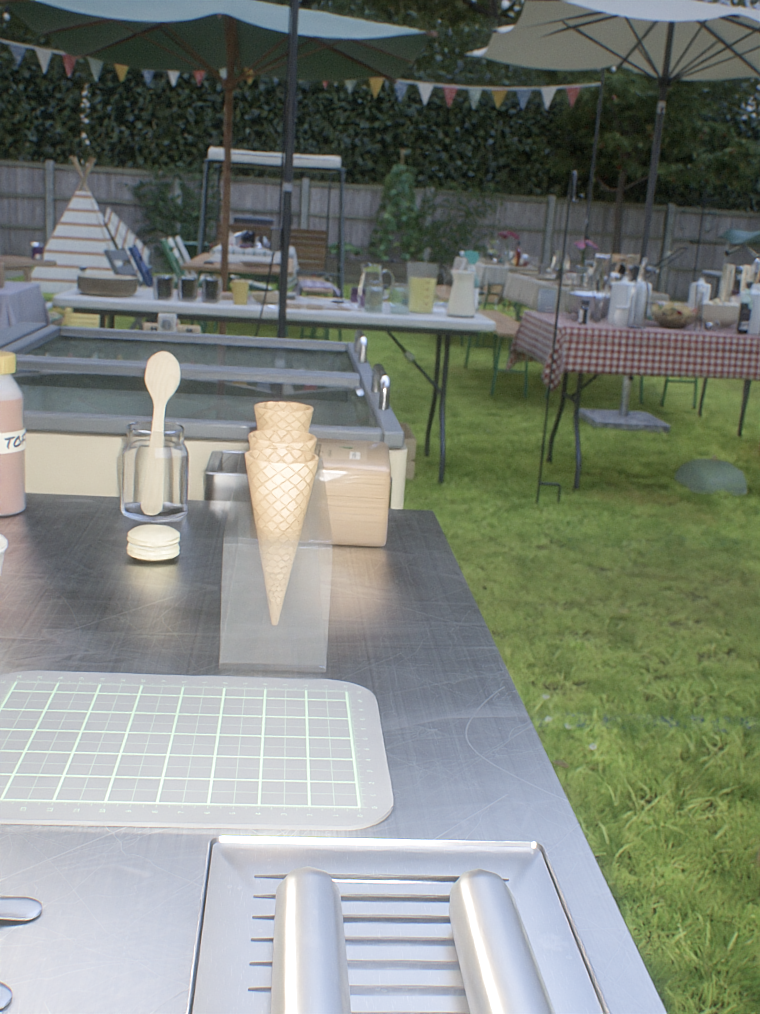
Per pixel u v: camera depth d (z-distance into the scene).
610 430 6.446
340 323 4.625
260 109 17.844
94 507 1.081
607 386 8.319
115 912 0.471
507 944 0.391
